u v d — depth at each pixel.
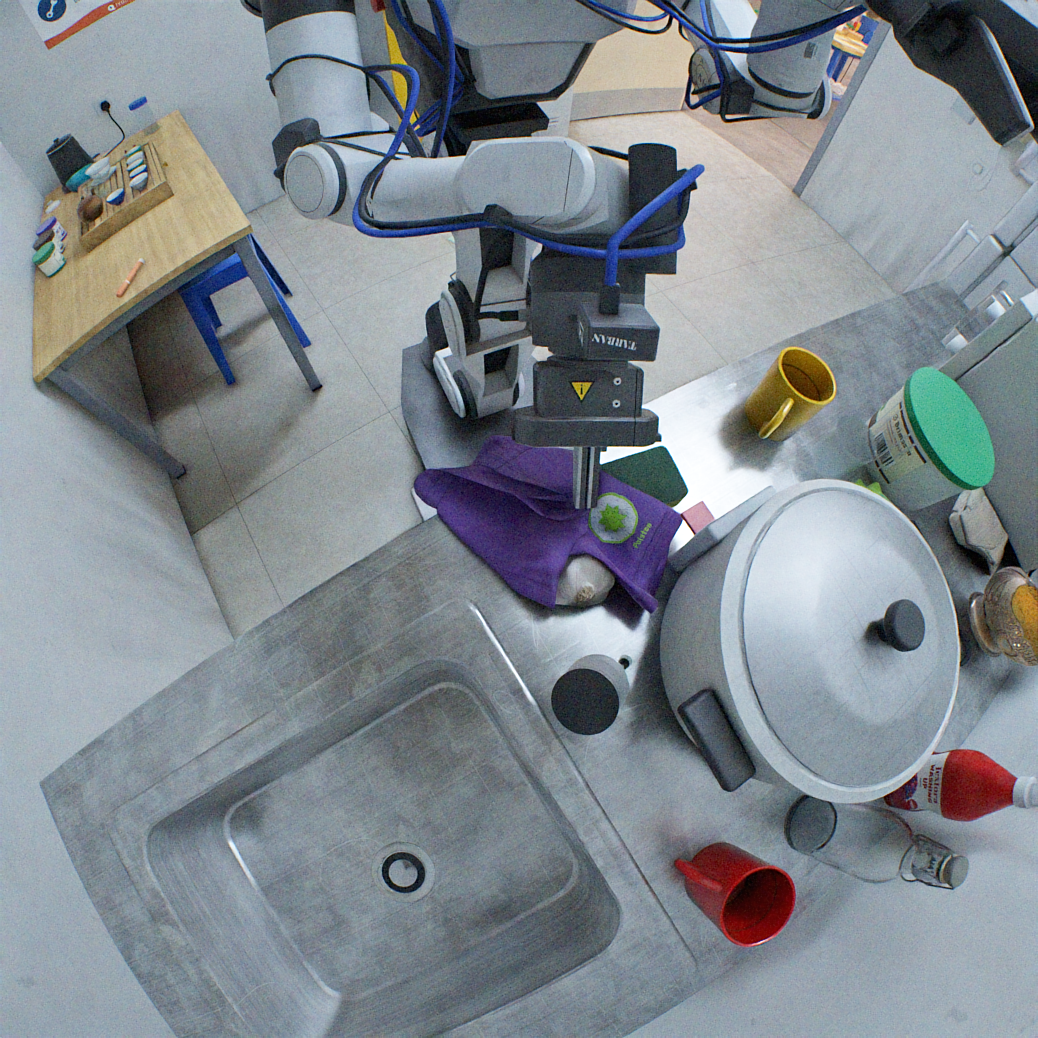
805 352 0.460
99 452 1.061
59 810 0.465
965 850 0.336
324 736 0.564
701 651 0.364
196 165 0.914
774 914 0.383
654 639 0.501
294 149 0.309
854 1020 0.268
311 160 0.302
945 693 0.306
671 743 0.484
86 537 0.864
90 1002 0.348
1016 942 0.196
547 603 0.472
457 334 0.891
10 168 0.706
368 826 0.632
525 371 1.373
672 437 0.539
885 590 0.306
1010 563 0.519
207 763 0.476
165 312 1.644
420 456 1.341
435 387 1.364
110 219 0.820
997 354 0.385
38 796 0.465
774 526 0.332
